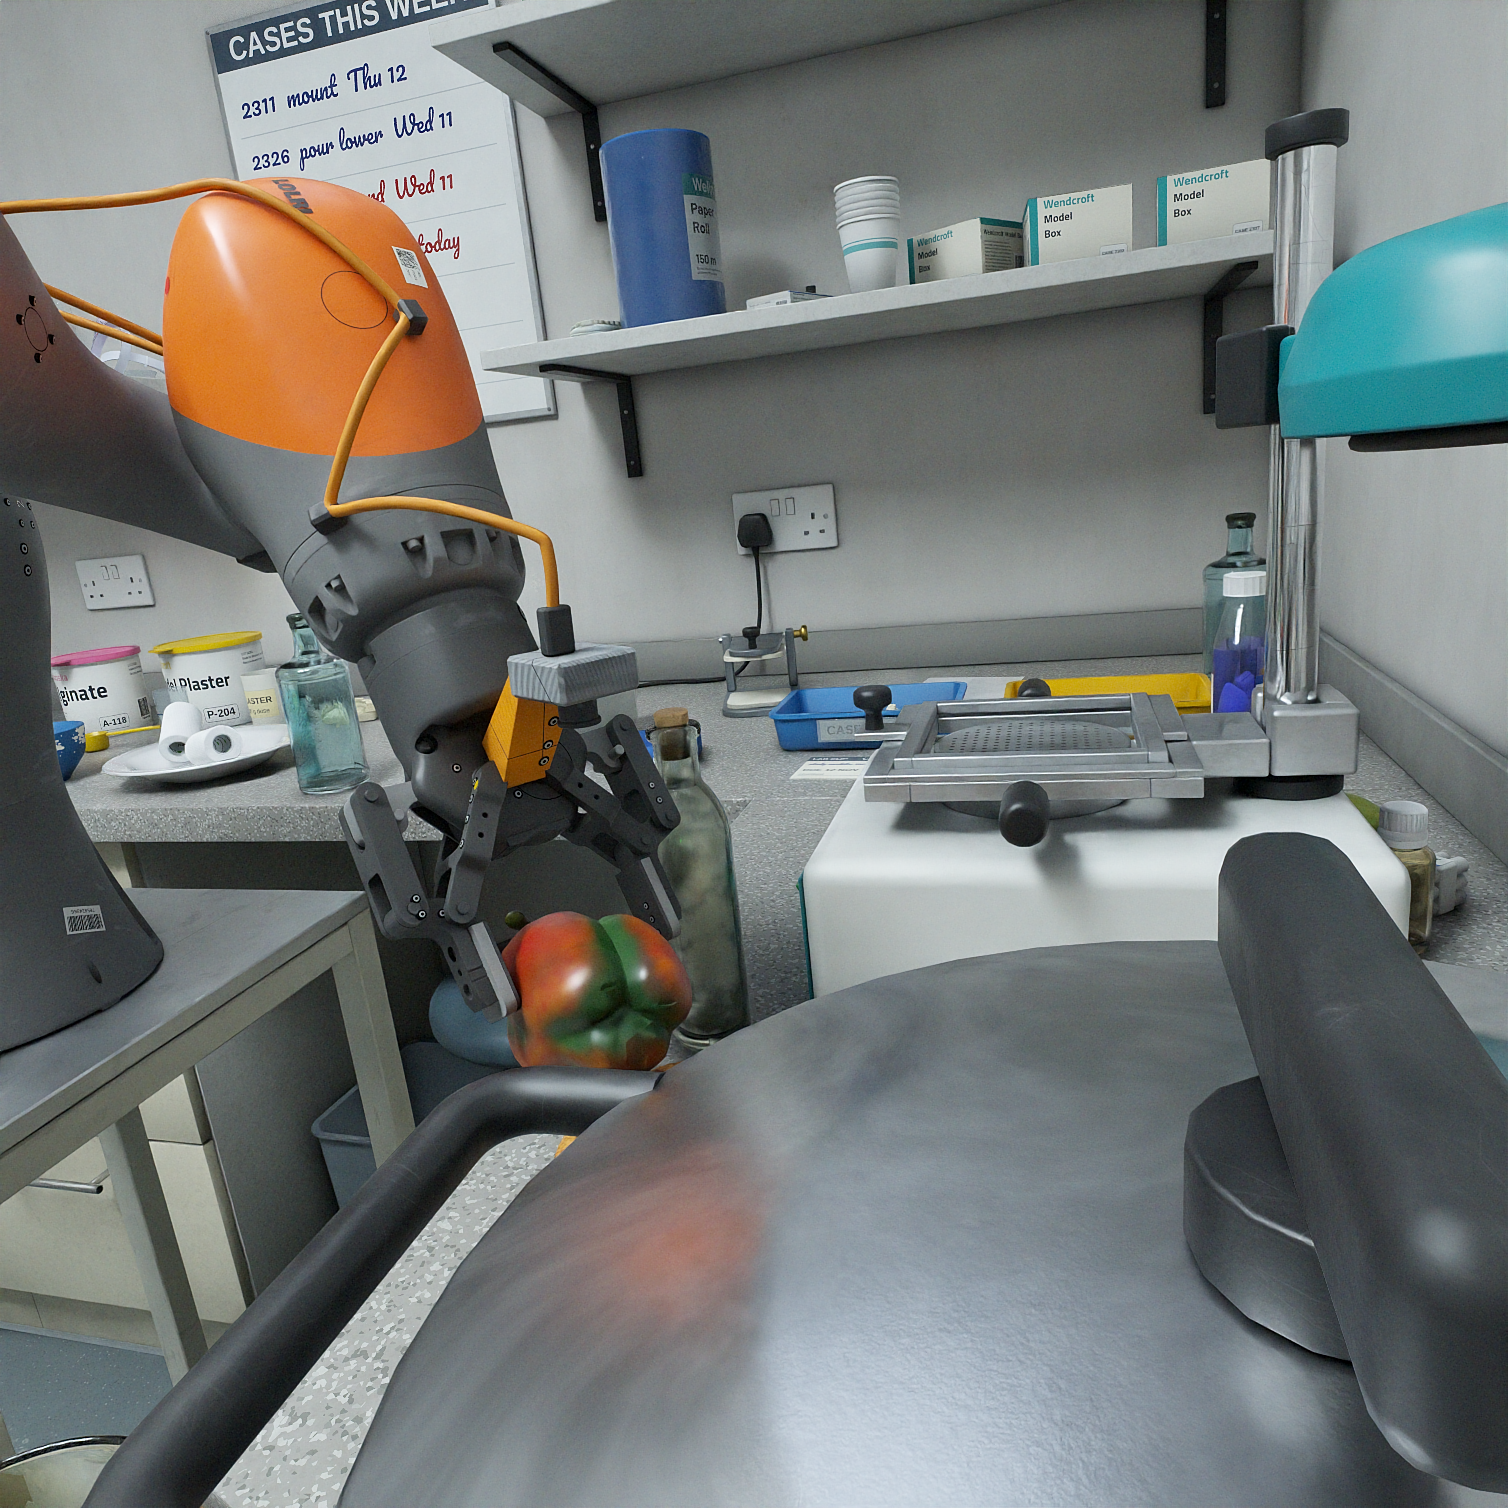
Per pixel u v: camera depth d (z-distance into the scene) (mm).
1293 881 123
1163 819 528
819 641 1517
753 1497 97
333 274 432
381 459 429
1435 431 363
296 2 1477
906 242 1353
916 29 1267
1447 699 791
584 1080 188
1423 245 345
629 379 1491
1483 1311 67
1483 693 723
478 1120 183
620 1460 106
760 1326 116
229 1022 803
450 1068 1704
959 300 1104
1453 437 358
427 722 429
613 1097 184
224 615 1795
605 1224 144
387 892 404
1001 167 1301
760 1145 151
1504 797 661
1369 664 969
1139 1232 119
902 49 1295
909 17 1230
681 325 1184
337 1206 1595
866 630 1494
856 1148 144
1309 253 479
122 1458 120
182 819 1158
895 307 1119
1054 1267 117
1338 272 382
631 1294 128
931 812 575
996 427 1385
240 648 1598
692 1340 117
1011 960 213
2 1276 1543
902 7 1201
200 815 1150
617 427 1521
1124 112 1251
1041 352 1346
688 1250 132
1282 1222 101
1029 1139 139
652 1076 186
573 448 1548
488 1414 118
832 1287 119
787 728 1105
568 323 1499
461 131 1454
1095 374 1336
